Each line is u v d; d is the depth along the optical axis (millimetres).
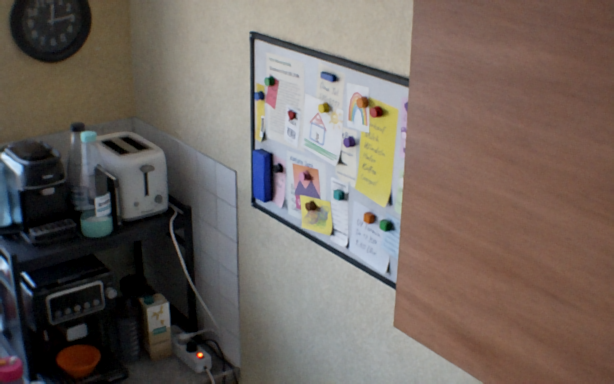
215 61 2136
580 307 955
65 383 2243
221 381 2407
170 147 2460
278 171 1971
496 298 1066
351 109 1717
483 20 975
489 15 966
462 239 1093
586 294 943
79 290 2181
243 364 2414
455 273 1119
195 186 2385
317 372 2082
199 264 2482
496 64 976
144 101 2542
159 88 2433
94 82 2494
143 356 2472
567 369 991
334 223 1860
